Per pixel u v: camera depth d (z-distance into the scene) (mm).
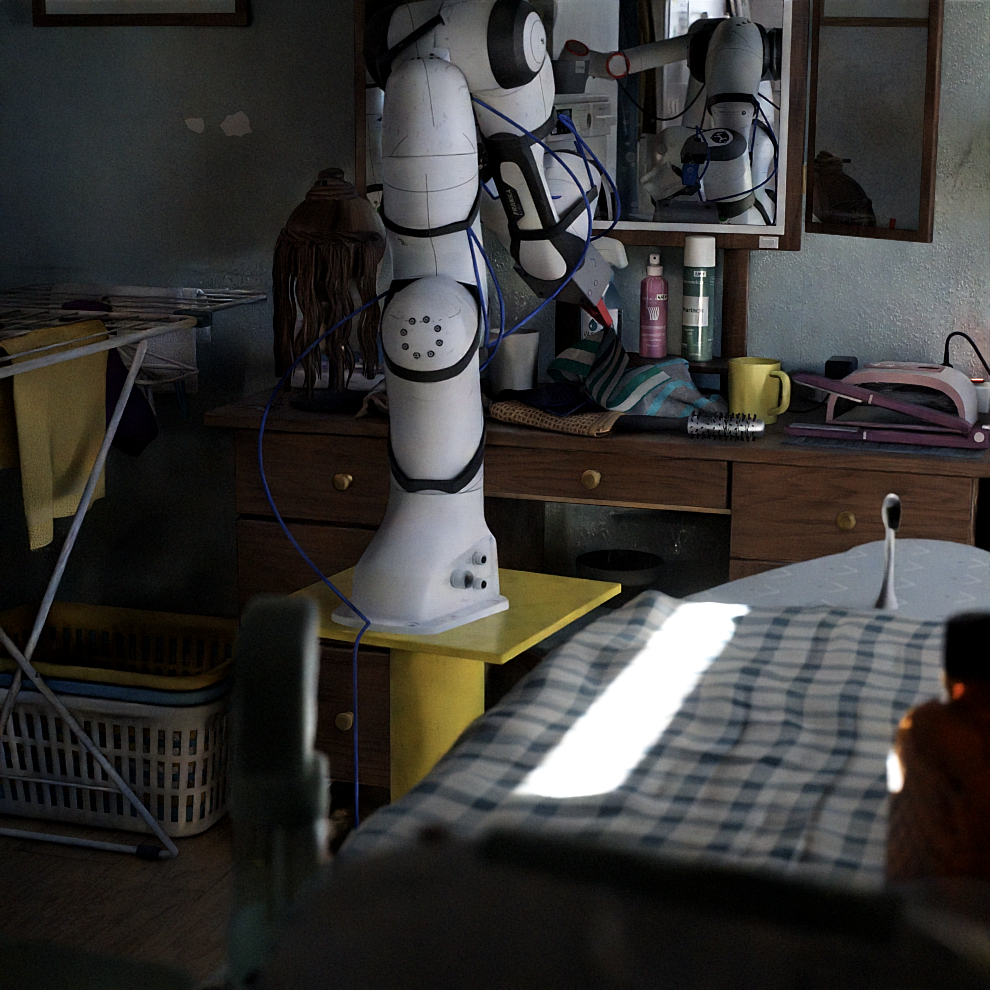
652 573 3006
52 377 2902
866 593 1553
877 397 2779
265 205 3456
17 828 3381
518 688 1286
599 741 1193
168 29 3445
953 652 692
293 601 702
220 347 3539
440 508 2286
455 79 2209
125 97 3497
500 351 3158
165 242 3531
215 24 3396
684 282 3083
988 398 3053
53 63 3528
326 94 3378
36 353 2803
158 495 3640
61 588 3747
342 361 2993
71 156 3554
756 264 3207
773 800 1102
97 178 3547
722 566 3330
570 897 371
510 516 3177
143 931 2982
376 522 3002
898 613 1495
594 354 2909
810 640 1415
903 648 1385
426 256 2284
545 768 1151
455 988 380
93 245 3577
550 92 2454
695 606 1483
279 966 394
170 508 3638
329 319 2981
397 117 2207
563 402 2893
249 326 3513
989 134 3052
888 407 2775
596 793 1102
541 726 1211
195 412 3581
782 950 358
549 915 370
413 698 2343
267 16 3383
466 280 2294
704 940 362
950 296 3121
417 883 379
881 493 2751
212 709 3263
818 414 3043
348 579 2456
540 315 3340
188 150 3480
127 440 3265
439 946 376
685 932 363
